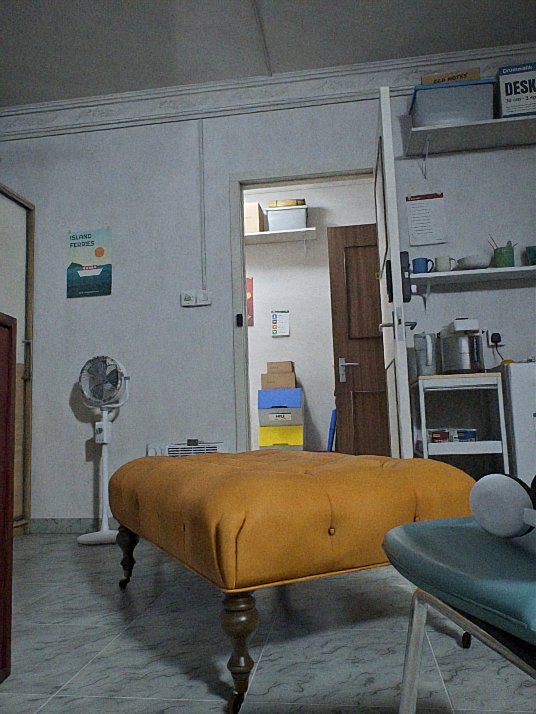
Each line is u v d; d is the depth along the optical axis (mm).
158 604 1945
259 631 1661
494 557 597
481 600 520
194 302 3352
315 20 2909
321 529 1278
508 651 538
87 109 3568
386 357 3007
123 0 2726
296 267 4779
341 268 4292
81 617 1840
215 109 3490
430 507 1419
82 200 3572
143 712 1216
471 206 3211
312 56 3197
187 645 1576
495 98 3115
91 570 2440
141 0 2730
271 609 1851
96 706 1250
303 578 1260
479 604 518
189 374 3341
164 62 3203
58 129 3640
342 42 3087
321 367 4652
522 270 2940
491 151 3230
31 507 3391
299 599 1944
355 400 4165
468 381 2697
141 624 1755
